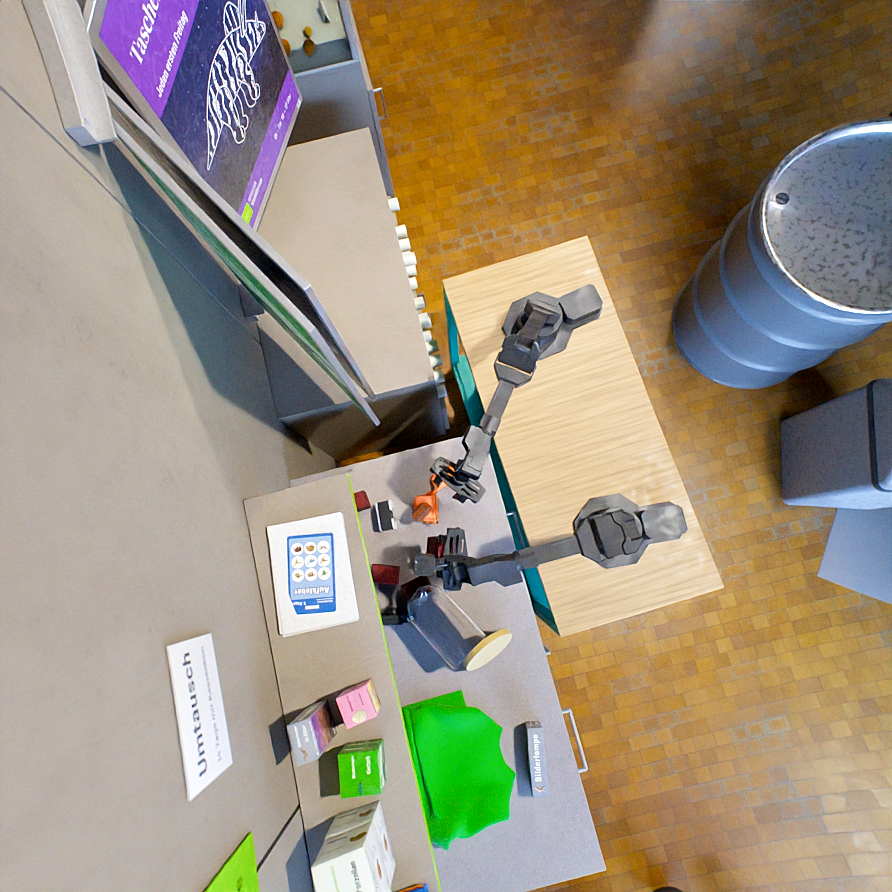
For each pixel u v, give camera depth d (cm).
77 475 81.6
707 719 252.1
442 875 163.9
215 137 155.1
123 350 103.3
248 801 106.5
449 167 301.6
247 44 159.3
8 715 62.3
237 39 154.7
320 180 204.6
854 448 218.6
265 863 107.9
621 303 285.9
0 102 91.5
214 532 120.6
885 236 198.5
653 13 312.6
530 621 174.7
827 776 247.5
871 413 210.2
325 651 133.7
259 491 154.7
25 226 86.2
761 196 205.8
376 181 203.9
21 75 99.5
